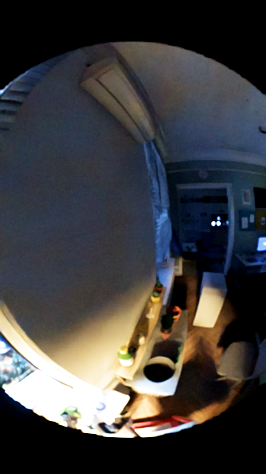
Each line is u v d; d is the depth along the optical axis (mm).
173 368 421
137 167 783
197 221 5724
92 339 324
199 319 1417
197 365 763
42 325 178
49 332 188
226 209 4960
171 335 787
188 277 3132
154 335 825
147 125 591
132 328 664
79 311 298
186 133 1603
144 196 911
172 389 279
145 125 585
